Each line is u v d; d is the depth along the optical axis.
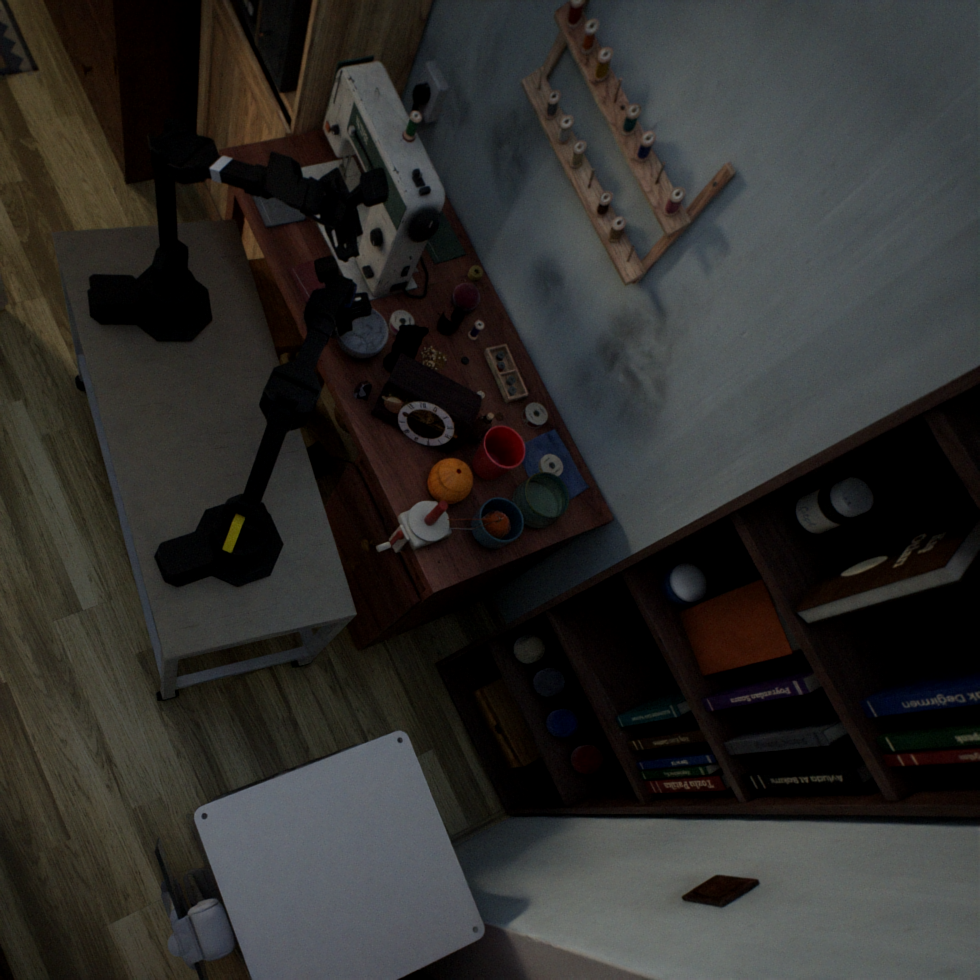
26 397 2.274
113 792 2.082
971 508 0.953
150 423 1.668
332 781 1.337
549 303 1.687
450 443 1.657
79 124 2.520
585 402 1.704
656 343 1.470
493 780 2.257
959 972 0.722
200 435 1.689
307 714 2.254
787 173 1.155
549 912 1.333
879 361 1.134
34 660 2.111
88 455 2.277
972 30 0.935
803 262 1.178
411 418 1.657
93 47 2.266
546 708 1.968
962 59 0.950
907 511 1.149
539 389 1.781
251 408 1.732
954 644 1.154
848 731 1.095
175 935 1.226
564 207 1.549
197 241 1.797
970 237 0.996
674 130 1.286
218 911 1.237
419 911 1.321
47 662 2.118
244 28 2.058
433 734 2.329
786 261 1.199
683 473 1.532
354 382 1.671
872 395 1.159
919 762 1.033
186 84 2.268
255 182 1.248
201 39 2.040
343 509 1.932
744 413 1.358
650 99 1.305
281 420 1.300
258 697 2.232
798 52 1.094
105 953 1.988
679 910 1.103
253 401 1.737
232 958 2.057
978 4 0.925
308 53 1.638
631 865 1.382
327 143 1.798
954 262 1.018
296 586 1.661
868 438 0.905
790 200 1.164
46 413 2.277
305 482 1.721
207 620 1.599
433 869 1.343
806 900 0.971
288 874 1.284
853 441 0.922
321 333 1.374
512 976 1.425
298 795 1.318
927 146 1.003
